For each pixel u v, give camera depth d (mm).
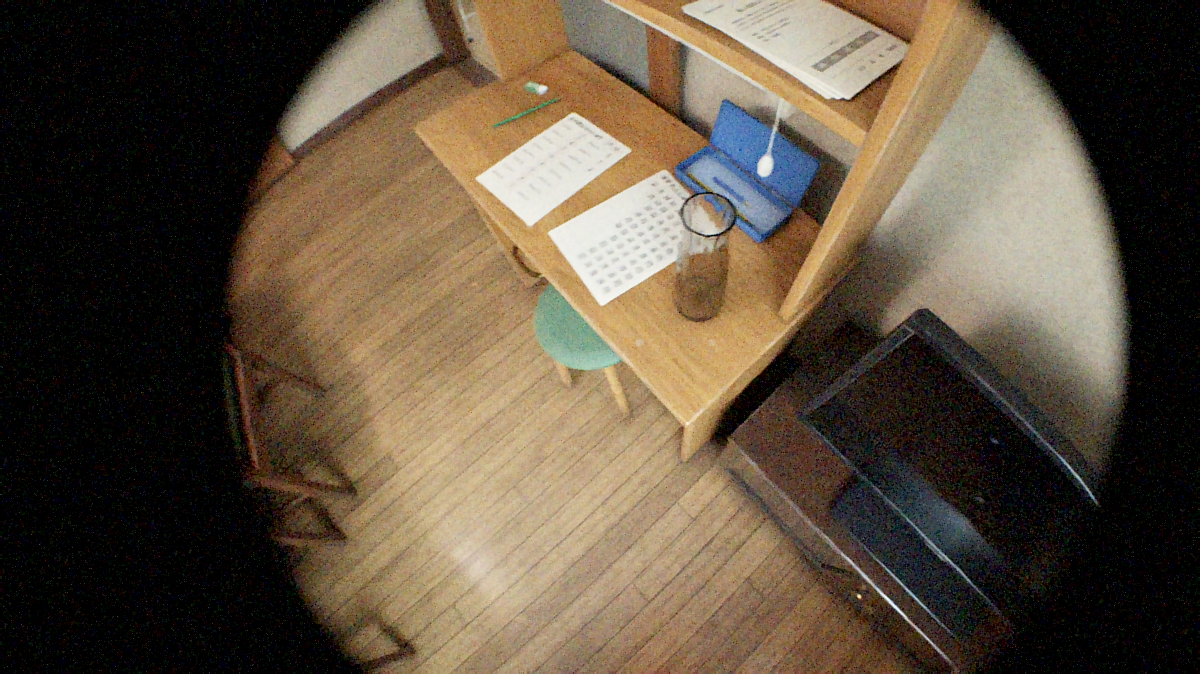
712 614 1075
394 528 1147
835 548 737
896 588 703
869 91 348
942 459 497
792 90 351
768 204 720
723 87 781
